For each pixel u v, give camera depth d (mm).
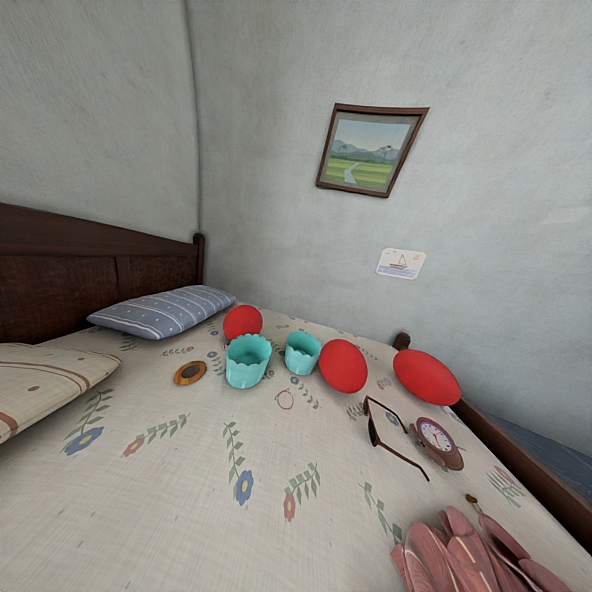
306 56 942
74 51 682
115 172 777
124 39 786
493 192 951
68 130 671
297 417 529
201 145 1126
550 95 870
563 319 1055
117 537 340
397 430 586
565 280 1010
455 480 521
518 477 630
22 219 588
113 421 456
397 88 912
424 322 1167
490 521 437
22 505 363
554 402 1172
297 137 1019
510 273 1028
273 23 943
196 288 1058
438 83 892
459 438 639
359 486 435
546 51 851
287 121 1011
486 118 898
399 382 810
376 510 415
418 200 997
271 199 1130
